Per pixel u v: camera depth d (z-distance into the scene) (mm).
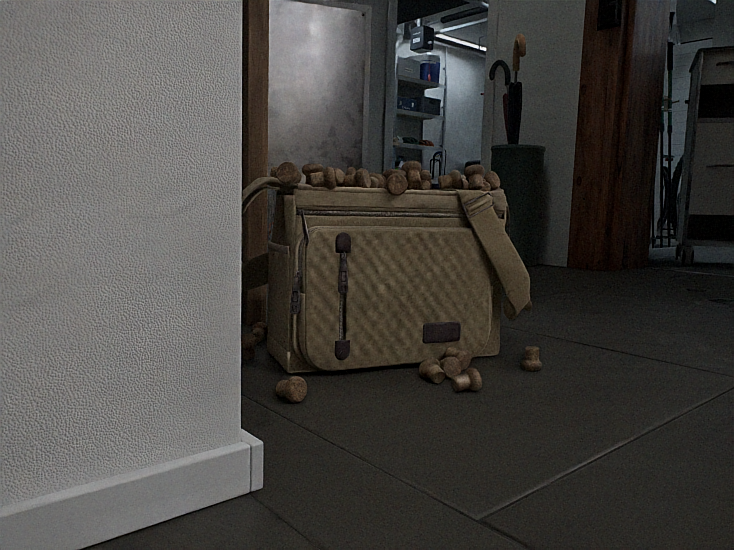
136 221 402
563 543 417
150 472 417
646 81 2211
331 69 1871
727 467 548
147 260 410
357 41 1889
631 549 412
